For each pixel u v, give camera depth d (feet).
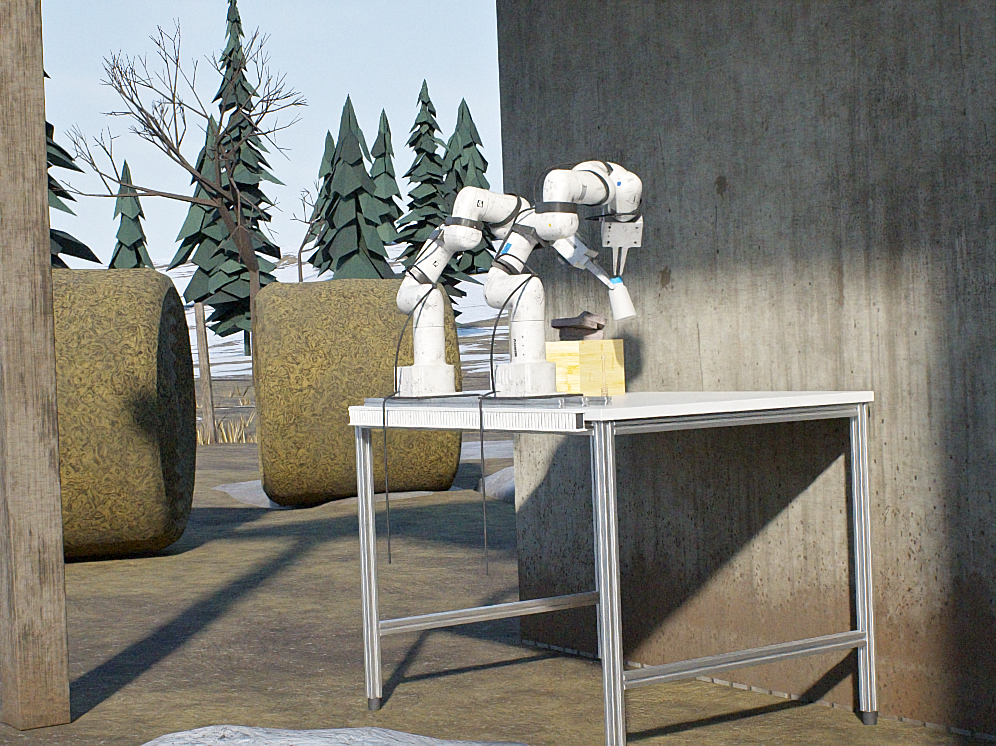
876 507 14.021
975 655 13.226
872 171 13.914
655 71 16.118
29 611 14.870
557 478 17.662
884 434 13.918
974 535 13.190
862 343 14.079
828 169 14.319
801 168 14.580
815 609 14.647
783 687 15.009
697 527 15.877
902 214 13.667
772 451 15.010
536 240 13.802
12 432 14.808
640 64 16.296
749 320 15.188
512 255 13.437
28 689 14.857
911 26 13.511
